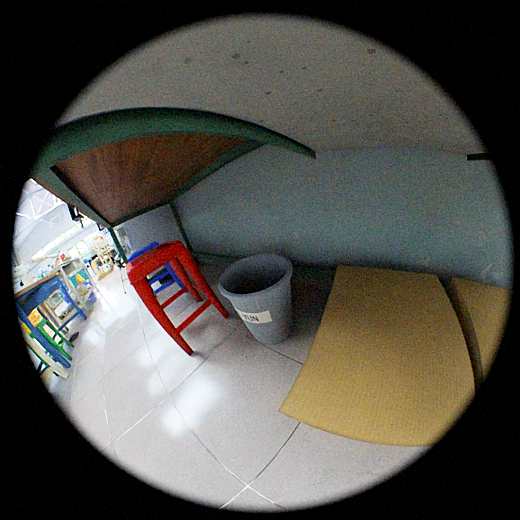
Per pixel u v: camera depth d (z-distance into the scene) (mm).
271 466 116
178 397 315
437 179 173
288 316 447
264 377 375
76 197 145
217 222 911
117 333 638
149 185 486
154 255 394
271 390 330
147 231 1035
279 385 340
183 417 248
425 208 243
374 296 262
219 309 630
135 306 931
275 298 361
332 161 364
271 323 406
